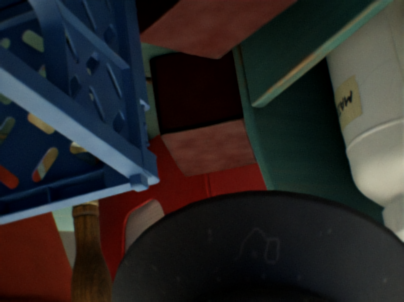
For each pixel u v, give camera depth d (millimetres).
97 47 323
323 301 56
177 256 61
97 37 317
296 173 441
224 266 59
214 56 413
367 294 60
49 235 585
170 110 499
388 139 400
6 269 536
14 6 386
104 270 513
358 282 59
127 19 353
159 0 376
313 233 59
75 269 513
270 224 59
